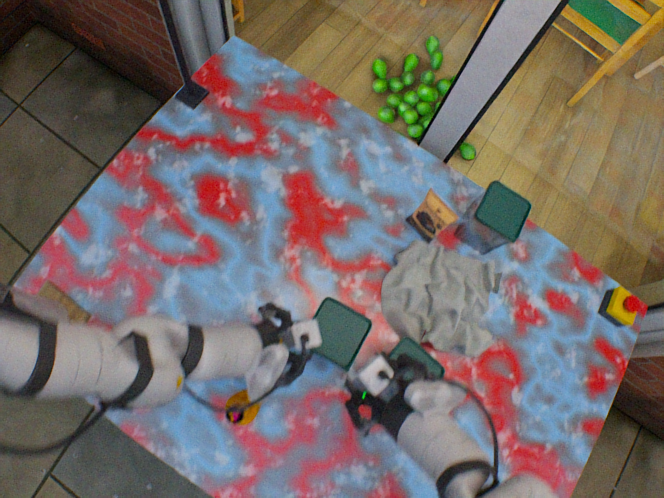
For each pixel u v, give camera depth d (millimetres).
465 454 454
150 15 1206
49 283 816
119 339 439
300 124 998
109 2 1274
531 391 887
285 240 917
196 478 766
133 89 1793
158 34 1284
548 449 855
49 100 1734
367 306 898
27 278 826
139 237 881
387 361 662
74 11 1496
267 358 566
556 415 878
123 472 1377
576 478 843
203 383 817
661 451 1613
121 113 1754
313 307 885
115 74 1805
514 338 915
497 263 959
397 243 944
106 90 1777
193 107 968
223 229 907
